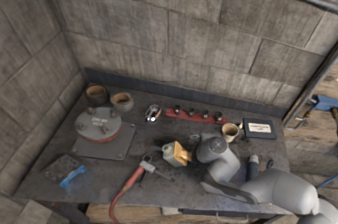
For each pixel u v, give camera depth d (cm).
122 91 113.3
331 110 119.4
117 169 88.4
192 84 119.6
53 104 94.2
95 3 83.1
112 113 85.6
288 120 132.3
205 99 123.1
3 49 66.9
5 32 66.6
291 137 164.8
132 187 86.0
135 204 82.6
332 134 162.3
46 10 81.5
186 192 91.4
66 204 97.6
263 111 133.3
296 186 55.8
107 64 107.2
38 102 85.1
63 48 94.6
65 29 92.1
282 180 58.3
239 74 114.2
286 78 117.2
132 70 110.7
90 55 102.6
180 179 94.1
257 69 111.6
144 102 113.4
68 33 93.1
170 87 114.7
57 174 76.1
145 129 103.8
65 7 84.1
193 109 114.3
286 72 113.6
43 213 99.4
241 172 105.8
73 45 98.0
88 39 95.7
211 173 71.5
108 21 89.1
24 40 74.0
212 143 71.5
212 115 121.8
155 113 111.3
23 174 83.4
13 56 70.7
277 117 138.7
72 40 95.9
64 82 99.1
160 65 108.4
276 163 116.0
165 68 110.0
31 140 84.6
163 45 98.9
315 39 97.8
